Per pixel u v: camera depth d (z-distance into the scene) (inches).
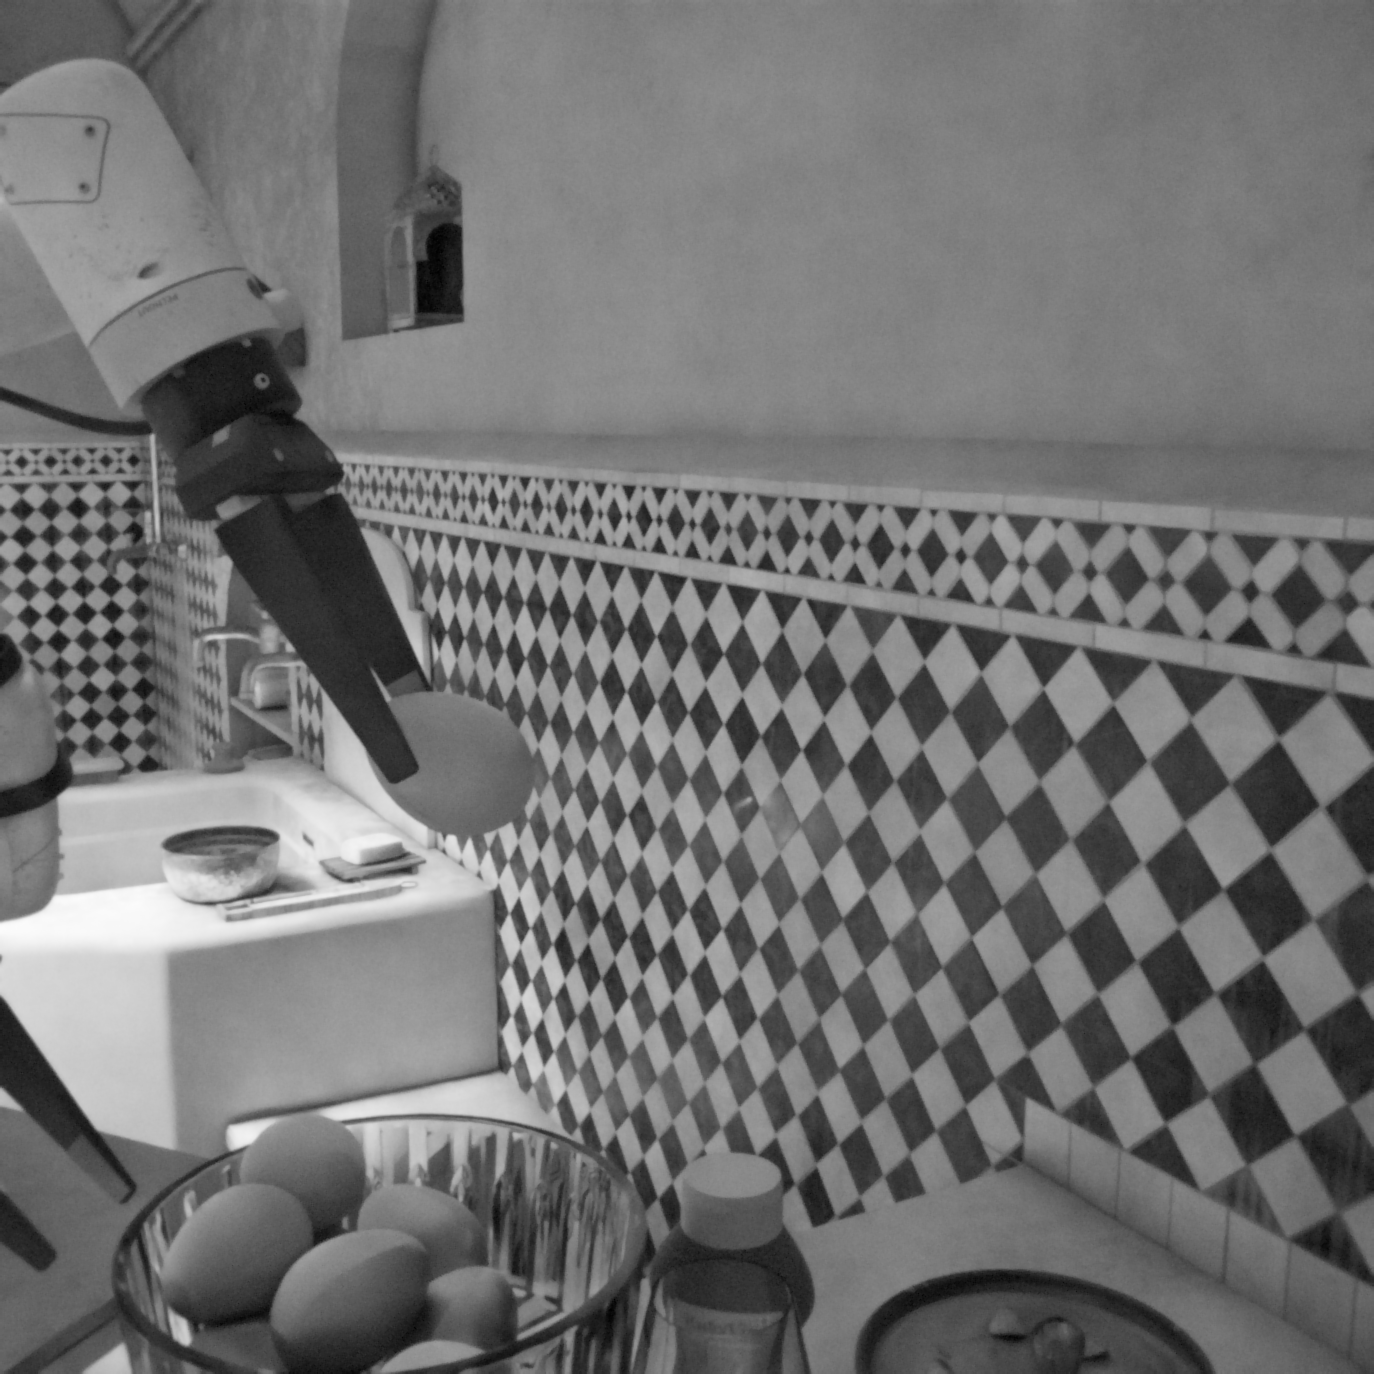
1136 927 42.38
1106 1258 41.80
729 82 61.01
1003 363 48.41
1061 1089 45.61
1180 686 40.29
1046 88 45.70
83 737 167.18
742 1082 62.31
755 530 58.01
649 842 67.93
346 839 95.09
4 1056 28.90
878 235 53.44
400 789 25.43
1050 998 45.70
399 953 82.42
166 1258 27.80
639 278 68.89
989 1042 48.37
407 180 108.34
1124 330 43.83
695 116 63.51
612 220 70.71
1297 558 36.72
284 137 116.46
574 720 73.63
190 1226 27.92
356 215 106.97
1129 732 42.07
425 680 27.56
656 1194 70.18
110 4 158.36
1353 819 35.92
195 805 109.75
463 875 87.04
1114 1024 43.50
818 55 55.63
